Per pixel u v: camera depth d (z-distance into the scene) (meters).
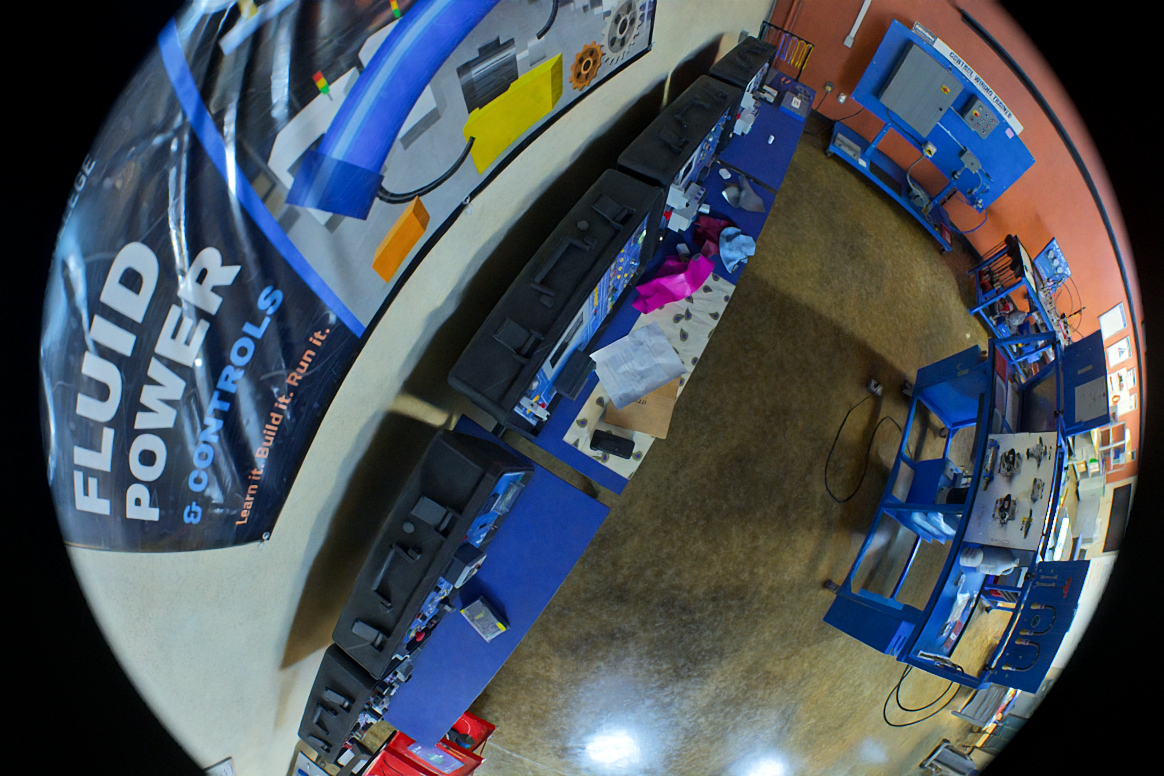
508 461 0.943
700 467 1.959
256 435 0.459
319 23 0.179
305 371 0.537
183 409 0.280
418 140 0.494
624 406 1.262
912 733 1.175
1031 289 1.351
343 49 0.243
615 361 1.306
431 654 1.044
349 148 0.376
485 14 0.376
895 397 2.052
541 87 0.658
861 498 1.897
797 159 2.530
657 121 0.993
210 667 0.284
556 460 1.964
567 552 1.161
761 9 1.541
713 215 1.464
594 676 1.663
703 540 1.865
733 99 1.049
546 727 1.551
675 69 1.201
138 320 0.162
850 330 2.159
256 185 0.273
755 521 1.885
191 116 0.113
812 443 1.985
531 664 1.678
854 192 2.480
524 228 1.049
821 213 2.388
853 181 2.516
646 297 1.341
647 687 1.640
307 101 0.261
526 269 0.858
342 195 0.421
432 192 0.616
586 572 1.825
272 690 0.589
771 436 1.997
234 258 0.297
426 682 1.007
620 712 1.591
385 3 0.229
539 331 0.821
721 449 1.981
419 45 0.341
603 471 1.224
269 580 0.580
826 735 1.404
